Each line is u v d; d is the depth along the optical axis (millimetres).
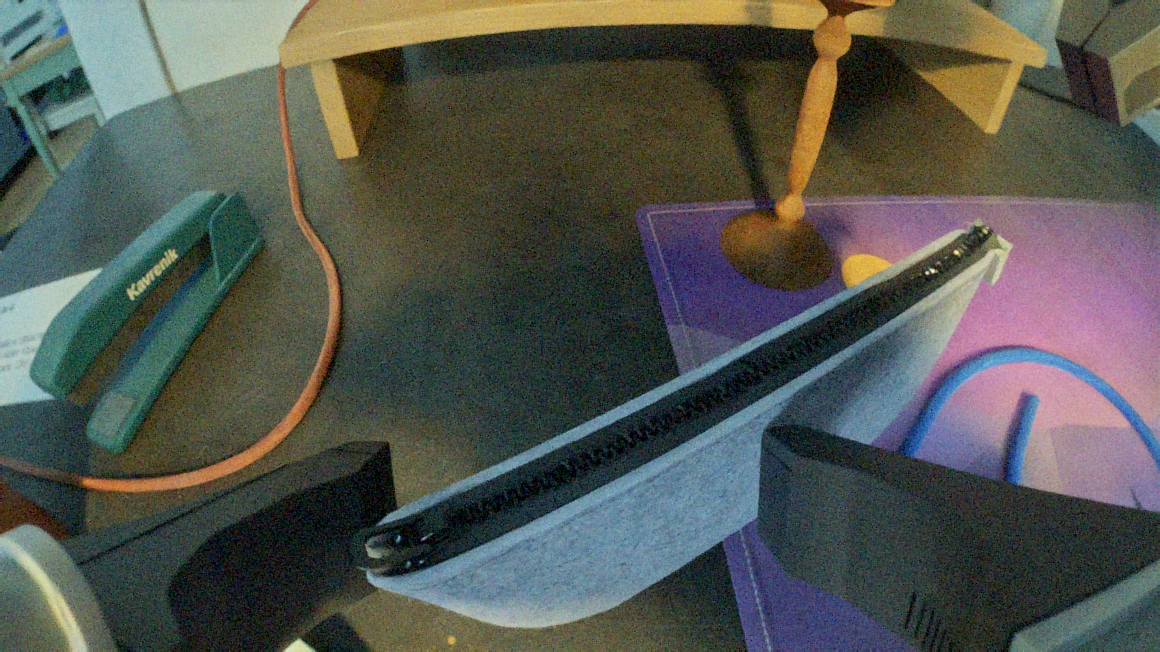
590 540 103
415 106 377
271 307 246
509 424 205
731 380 108
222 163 344
